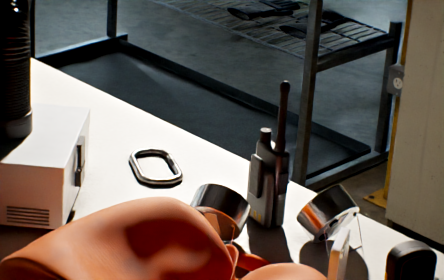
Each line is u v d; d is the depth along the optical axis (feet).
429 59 10.965
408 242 4.520
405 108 11.308
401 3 18.796
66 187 5.553
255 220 5.782
